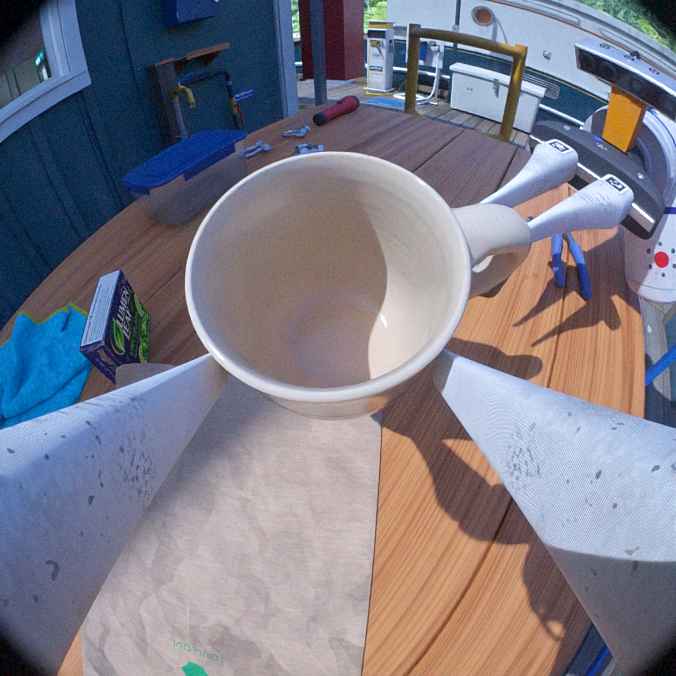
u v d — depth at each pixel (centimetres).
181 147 38.7
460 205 40.7
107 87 74.7
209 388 9.2
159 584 16.0
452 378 9.4
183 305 31.0
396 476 21.5
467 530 18.8
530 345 27.4
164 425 6.2
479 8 228.7
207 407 9.0
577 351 26.9
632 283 27.8
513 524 18.7
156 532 18.4
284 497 20.6
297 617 15.6
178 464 21.7
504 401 6.3
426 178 45.2
